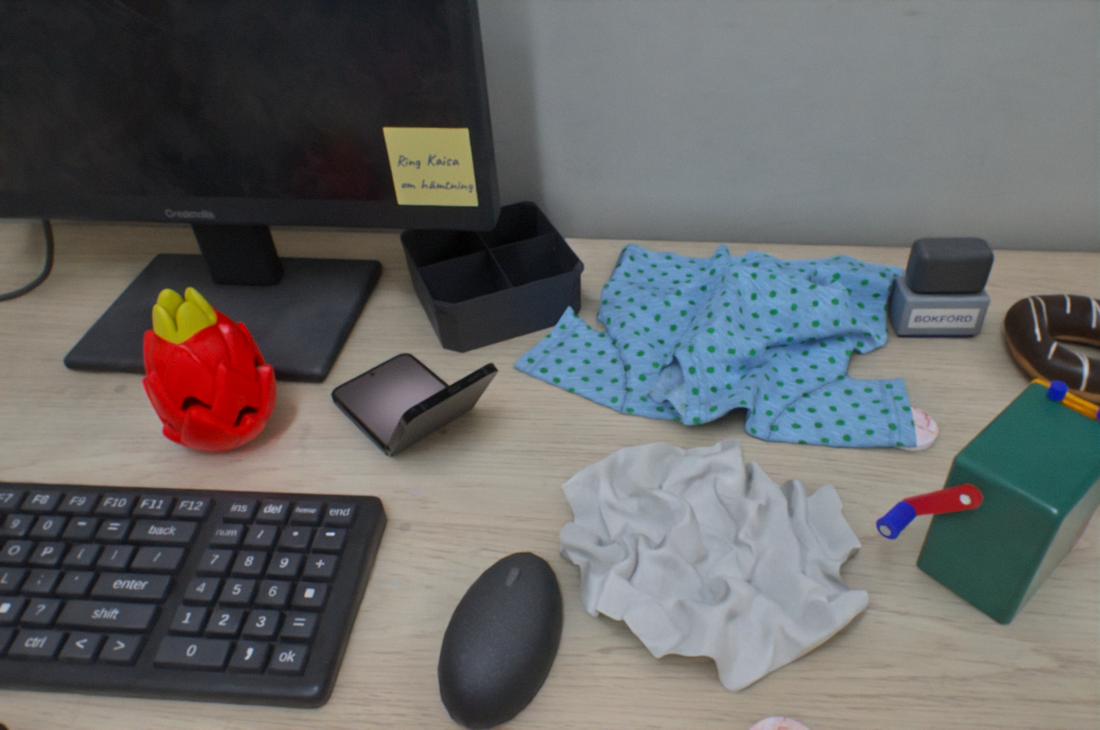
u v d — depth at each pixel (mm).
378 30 540
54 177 645
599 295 728
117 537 516
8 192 660
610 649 470
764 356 632
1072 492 418
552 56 695
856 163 723
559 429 605
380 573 516
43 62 583
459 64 549
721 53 677
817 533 522
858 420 591
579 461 580
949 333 657
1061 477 426
